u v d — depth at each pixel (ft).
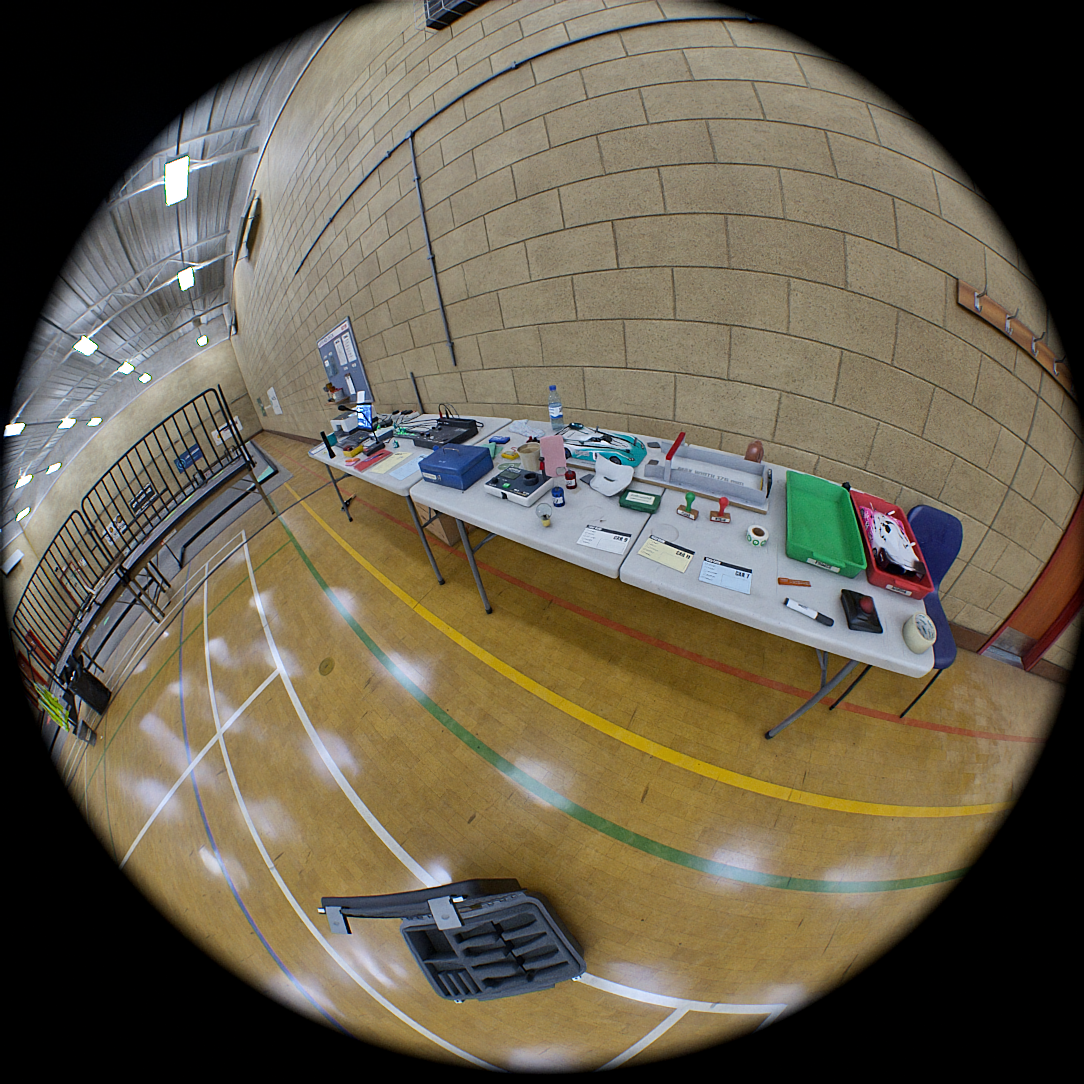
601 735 3.321
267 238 6.670
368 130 2.256
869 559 1.697
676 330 3.326
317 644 4.837
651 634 4.371
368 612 5.415
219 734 2.898
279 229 5.870
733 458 3.043
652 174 1.997
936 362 1.203
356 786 2.792
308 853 1.737
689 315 3.098
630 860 1.974
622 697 3.687
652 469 3.123
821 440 2.912
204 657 4.375
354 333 7.268
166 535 5.730
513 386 5.466
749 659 3.659
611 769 2.944
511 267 3.896
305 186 3.922
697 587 2.081
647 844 2.095
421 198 3.494
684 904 1.338
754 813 2.004
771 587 1.925
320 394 11.626
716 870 1.585
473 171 2.812
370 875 1.736
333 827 2.203
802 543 2.152
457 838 2.347
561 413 4.457
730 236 2.125
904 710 1.855
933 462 1.777
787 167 1.045
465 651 4.585
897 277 1.053
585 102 1.397
